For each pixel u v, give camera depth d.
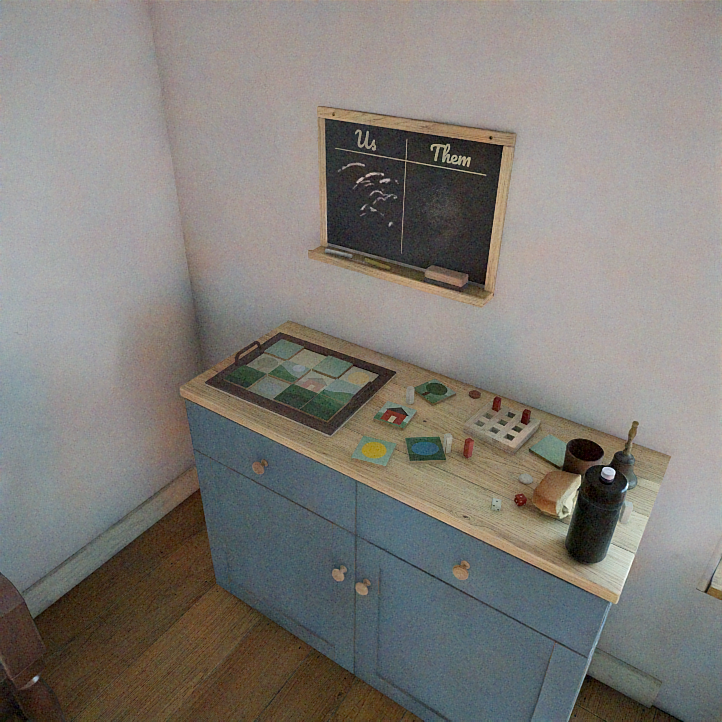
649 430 1.372
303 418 1.448
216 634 1.909
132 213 1.806
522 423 1.425
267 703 1.731
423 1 1.236
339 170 1.516
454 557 1.261
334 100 1.452
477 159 1.304
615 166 1.171
